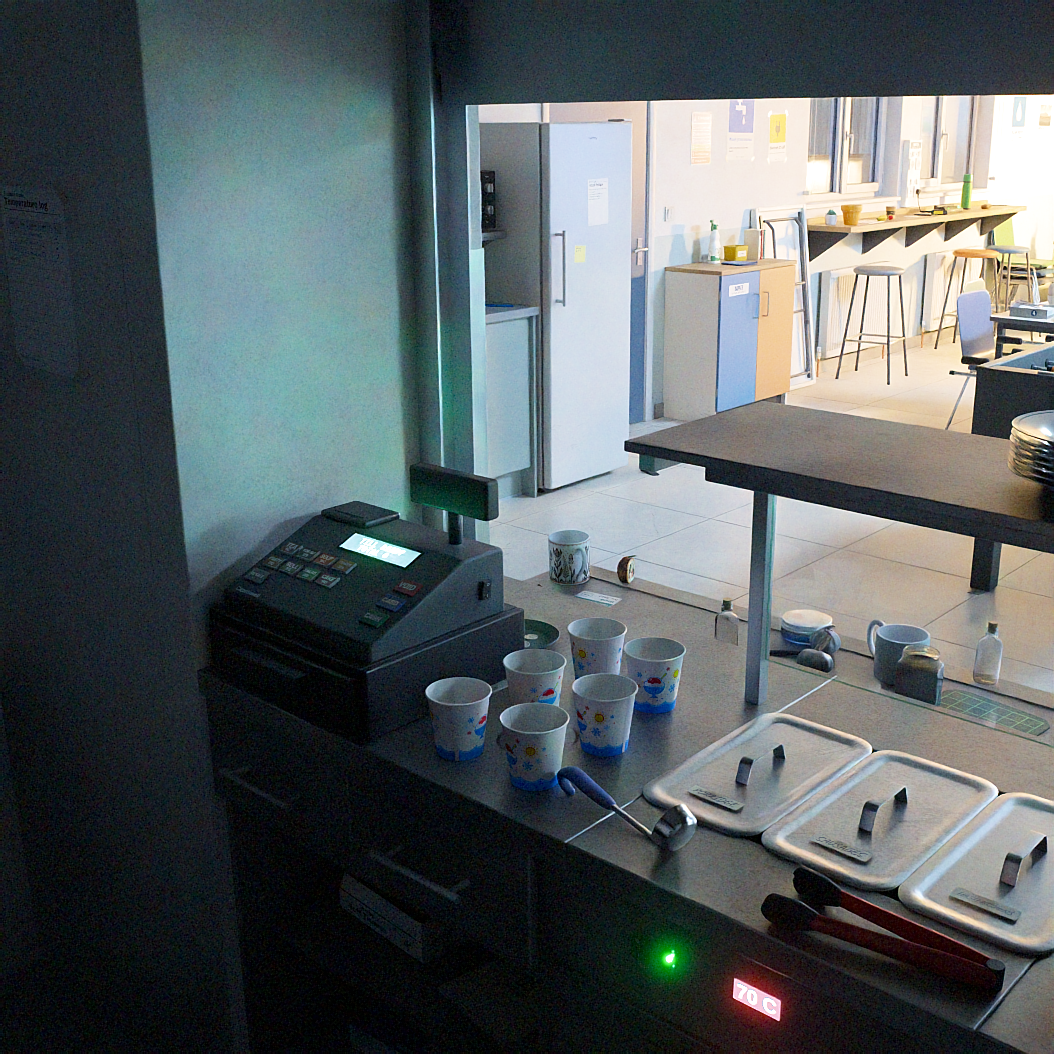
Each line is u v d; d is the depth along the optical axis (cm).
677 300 754.6
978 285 758.0
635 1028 156.9
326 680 178.8
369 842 181.9
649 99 186.8
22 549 235.0
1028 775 166.4
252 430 201.0
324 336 207.9
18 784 261.9
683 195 755.0
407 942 211.6
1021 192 1112.3
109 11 177.4
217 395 194.9
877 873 144.9
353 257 209.1
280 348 201.9
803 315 859.8
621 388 639.5
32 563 233.4
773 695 190.8
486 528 245.5
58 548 224.9
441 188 219.3
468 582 187.9
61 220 198.4
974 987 125.6
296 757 189.8
